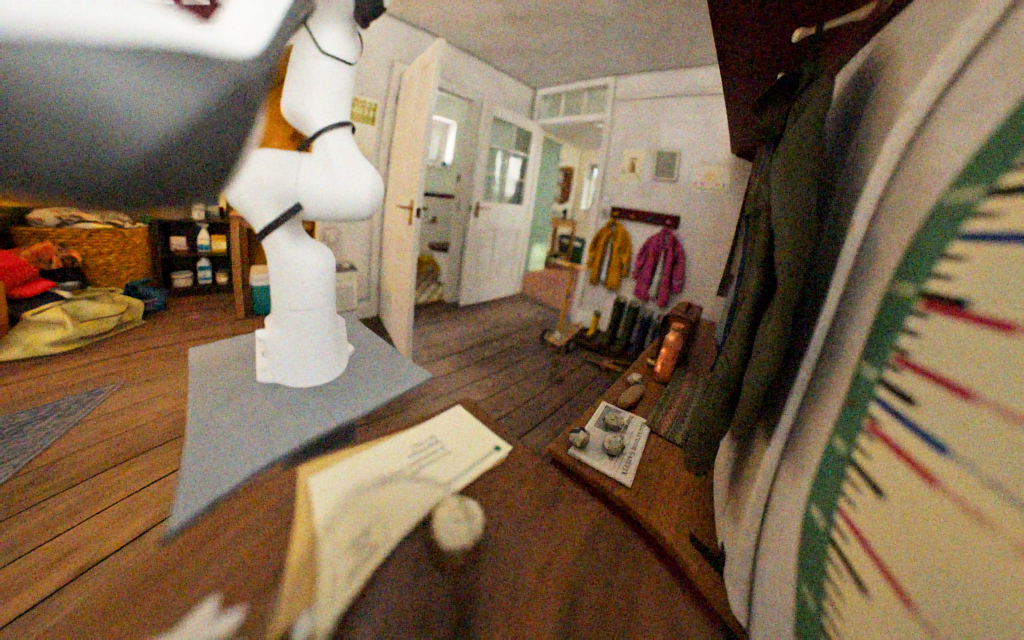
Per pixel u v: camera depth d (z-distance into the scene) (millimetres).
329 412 337
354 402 371
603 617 171
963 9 269
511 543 199
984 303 179
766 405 390
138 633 161
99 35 73
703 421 445
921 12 319
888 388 213
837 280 296
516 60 2331
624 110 2261
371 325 1983
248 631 157
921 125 266
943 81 260
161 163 83
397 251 1751
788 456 315
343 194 375
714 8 520
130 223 1462
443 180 3579
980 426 170
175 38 87
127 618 166
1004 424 164
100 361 1098
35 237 1300
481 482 260
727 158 1693
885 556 207
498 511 227
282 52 146
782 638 307
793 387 321
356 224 1924
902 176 262
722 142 1712
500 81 2603
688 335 1096
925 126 262
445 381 1502
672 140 1980
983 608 171
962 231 199
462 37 2024
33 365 1088
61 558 633
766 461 337
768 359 307
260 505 200
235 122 102
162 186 88
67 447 814
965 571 175
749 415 327
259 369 368
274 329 365
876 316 235
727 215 1702
